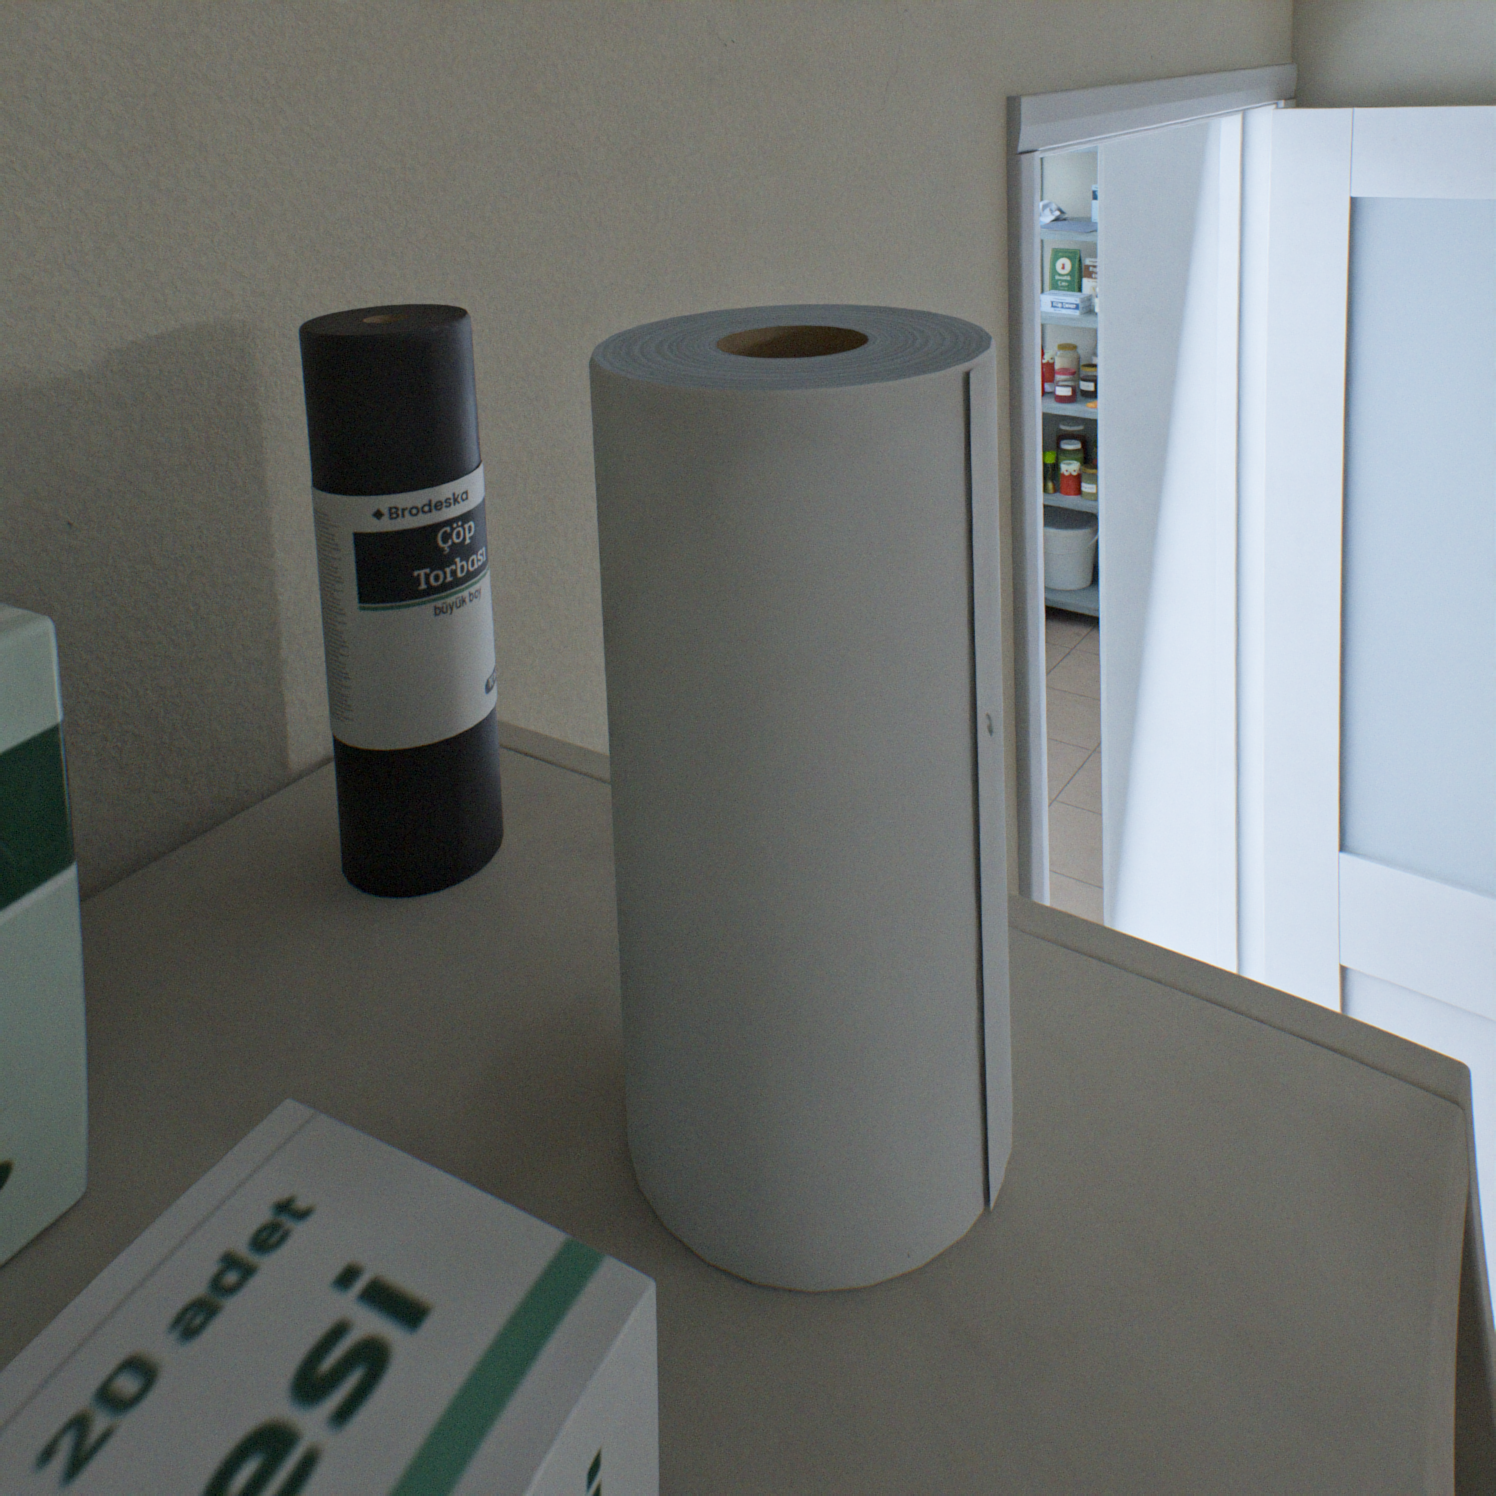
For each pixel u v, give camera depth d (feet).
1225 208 6.669
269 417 1.948
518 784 1.944
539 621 2.438
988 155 3.899
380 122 2.078
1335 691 6.644
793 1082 1.140
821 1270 1.164
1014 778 4.303
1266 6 6.258
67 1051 1.282
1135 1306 1.158
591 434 2.522
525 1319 0.876
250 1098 1.406
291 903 1.704
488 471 2.309
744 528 1.070
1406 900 6.632
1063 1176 1.269
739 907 1.125
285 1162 0.999
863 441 1.063
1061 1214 1.232
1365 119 6.172
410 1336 0.874
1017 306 4.059
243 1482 0.822
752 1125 1.153
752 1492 1.046
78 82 1.699
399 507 1.622
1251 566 6.919
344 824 1.718
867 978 1.130
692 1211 1.198
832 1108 1.144
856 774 1.101
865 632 1.087
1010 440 4.141
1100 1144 1.301
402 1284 0.904
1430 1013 6.712
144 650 1.817
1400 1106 1.349
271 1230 0.950
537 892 1.697
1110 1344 1.131
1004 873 1.251
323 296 2.010
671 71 2.658
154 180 1.785
